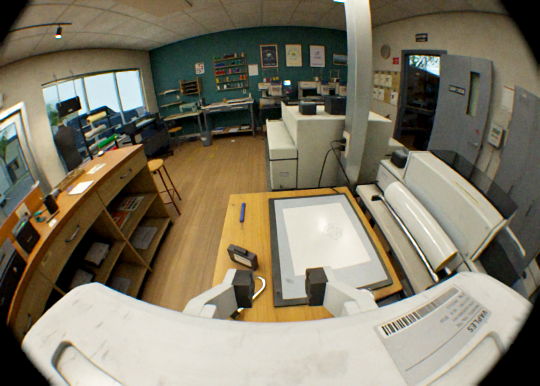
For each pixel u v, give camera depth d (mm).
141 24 1667
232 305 78
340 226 607
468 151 1155
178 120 4453
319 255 514
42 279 273
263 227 650
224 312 73
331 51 3547
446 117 1466
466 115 1093
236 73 3879
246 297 81
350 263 472
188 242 1655
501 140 652
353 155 761
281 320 360
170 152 3657
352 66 577
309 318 356
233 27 3093
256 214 712
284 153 863
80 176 932
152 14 1461
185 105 3905
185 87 3981
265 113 4460
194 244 1633
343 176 836
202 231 1784
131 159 1211
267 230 636
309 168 910
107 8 797
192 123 4527
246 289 80
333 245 540
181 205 2177
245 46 3513
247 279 85
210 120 4511
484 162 976
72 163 1483
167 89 3958
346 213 661
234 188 2440
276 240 584
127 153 1194
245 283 81
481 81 694
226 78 3935
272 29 3284
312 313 367
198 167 3078
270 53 3620
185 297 1148
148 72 3499
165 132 3298
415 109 3695
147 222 1754
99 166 1040
